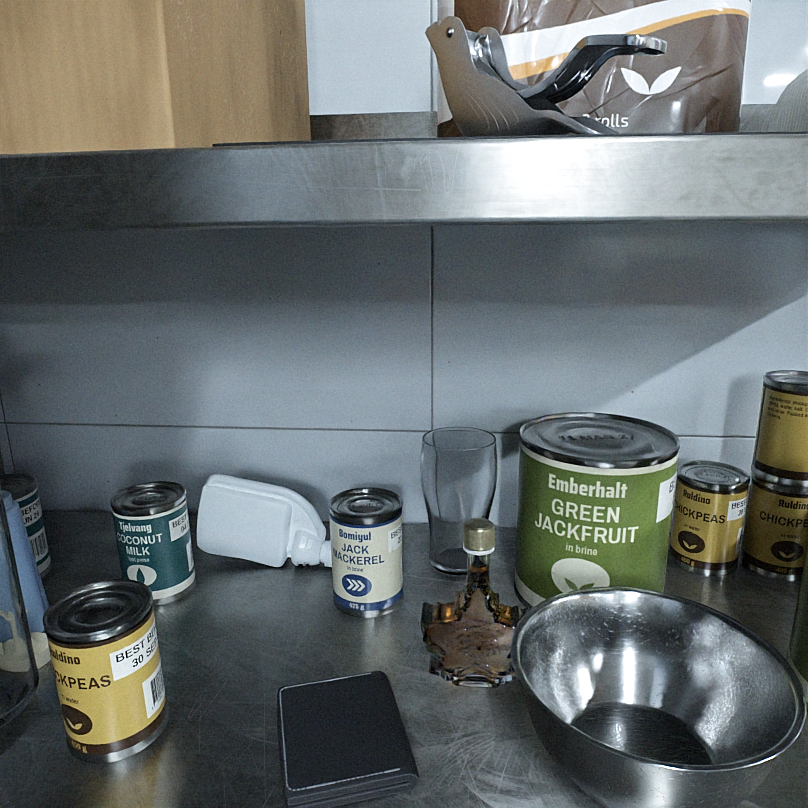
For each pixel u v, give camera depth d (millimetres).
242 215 264
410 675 553
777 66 679
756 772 369
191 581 686
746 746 440
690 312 756
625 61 433
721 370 770
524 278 764
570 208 251
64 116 332
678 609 509
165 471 880
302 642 599
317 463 854
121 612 466
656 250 741
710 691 487
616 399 792
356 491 674
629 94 438
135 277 811
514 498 840
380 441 837
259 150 257
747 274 738
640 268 748
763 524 690
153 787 442
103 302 824
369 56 717
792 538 675
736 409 781
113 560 751
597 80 437
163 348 833
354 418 832
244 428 853
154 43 320
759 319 750
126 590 496
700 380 776
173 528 652
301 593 680
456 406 814
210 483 720
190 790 439
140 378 847
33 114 333
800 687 410
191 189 264
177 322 821
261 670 561
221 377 835
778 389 654
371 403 825
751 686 458
